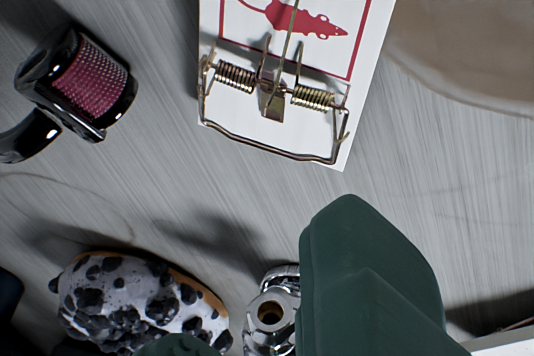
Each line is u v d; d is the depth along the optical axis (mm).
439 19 240
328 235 161
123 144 351
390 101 278
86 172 381
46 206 424
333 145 294
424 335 148
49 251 474
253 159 332
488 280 362
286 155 305
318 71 262
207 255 420
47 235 455
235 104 290
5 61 322
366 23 239
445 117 278
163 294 432
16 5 291
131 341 464
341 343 139
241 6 247
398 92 273
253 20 251
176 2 266
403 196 325
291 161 326
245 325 398
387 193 326
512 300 371
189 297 434
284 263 403
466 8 233
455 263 358
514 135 275
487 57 247
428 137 289
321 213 167
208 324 445
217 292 457
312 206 351
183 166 352
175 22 275
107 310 432
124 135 344
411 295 164
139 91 314
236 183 352
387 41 255
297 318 154
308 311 152
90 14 284
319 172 327
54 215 431
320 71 262
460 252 349
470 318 398
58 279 457
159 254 435
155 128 333
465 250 346
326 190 337
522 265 344
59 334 603
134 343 463
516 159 286
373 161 310
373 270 158
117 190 388
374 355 134
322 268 156
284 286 408
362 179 323
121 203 398
